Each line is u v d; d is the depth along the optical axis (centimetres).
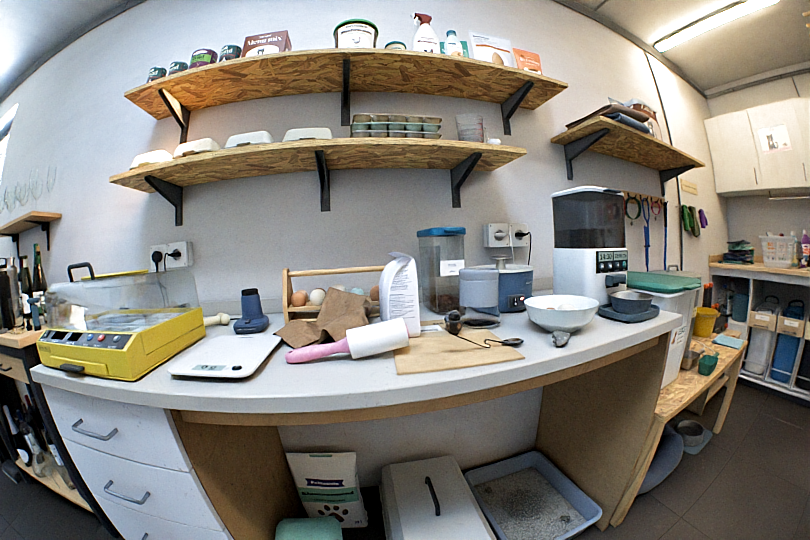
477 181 101.8
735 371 81.8
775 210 103.3
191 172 67.8
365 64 73.0
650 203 122.2
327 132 74.7
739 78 98.7
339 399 36.9
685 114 134.7
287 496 82.4
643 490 71.6
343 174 91.9
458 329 58.6
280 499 74.5
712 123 133.5
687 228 126.2
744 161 112.6
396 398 38.6
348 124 90.2
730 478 52.6
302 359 46.5
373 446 101.9
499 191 103.9
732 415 89.8
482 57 86.8
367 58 69.9
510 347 49.5
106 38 55.3
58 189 61.0
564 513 76.5
